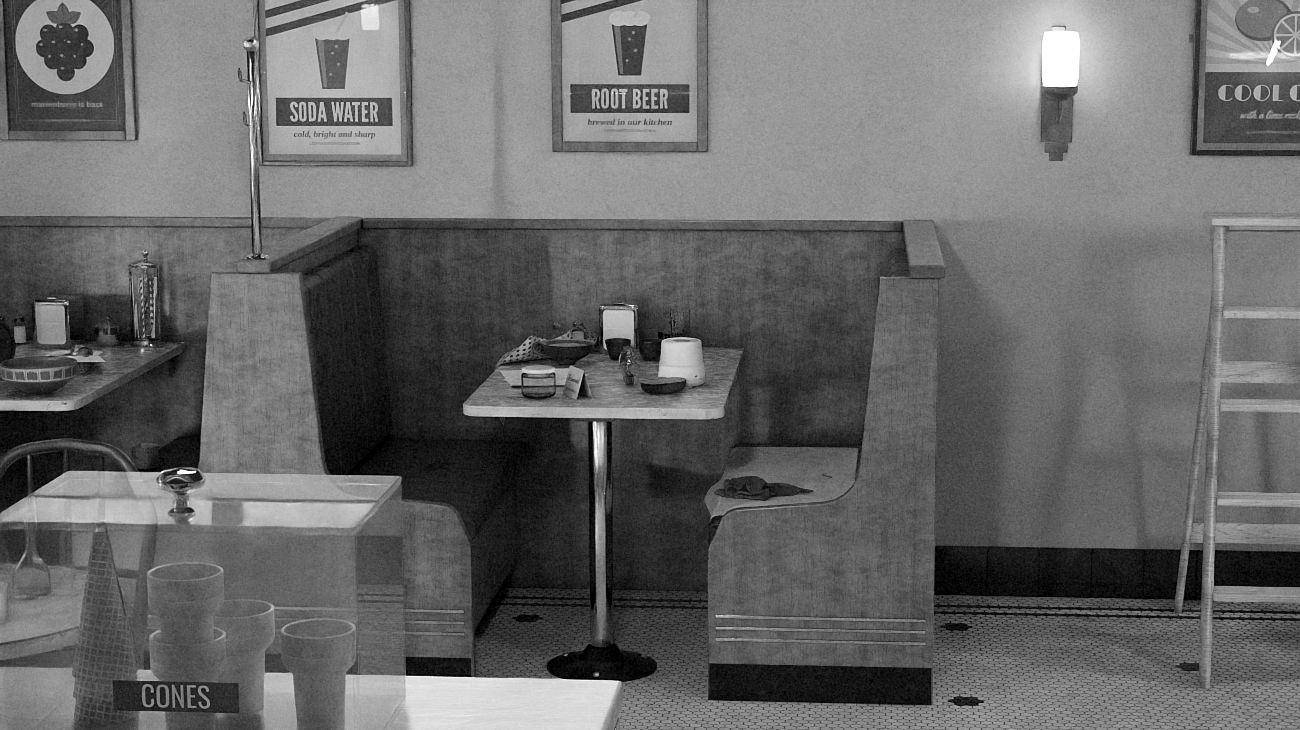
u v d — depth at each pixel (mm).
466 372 7232
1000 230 7041
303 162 7172
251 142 6074
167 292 7274
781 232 7081
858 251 7070
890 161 7038
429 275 7195
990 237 7047
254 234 6111
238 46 7154
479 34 7085
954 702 6159
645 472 7232
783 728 5951
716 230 7097
